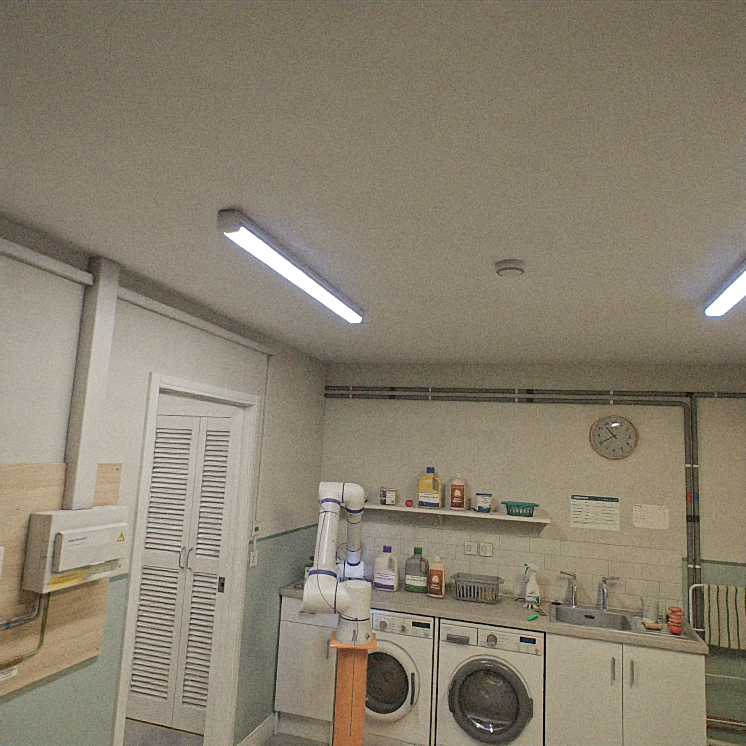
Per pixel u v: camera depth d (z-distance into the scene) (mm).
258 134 1275
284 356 3825
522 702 3216
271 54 1013
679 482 3716
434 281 2280
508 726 3239
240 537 3309
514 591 3907
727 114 1114
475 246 1880
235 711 3264
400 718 3414
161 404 4054
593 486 3865
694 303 2392
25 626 1926
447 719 3365
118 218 1803
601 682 3157
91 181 1553
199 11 921
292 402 3950
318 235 1856
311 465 4274
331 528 3256
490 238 1805
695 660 3042
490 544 3989
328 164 1392
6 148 1398
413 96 1110
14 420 1902
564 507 3900
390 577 3867
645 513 3746
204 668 3666
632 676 3090
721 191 1422
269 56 1018
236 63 1042
